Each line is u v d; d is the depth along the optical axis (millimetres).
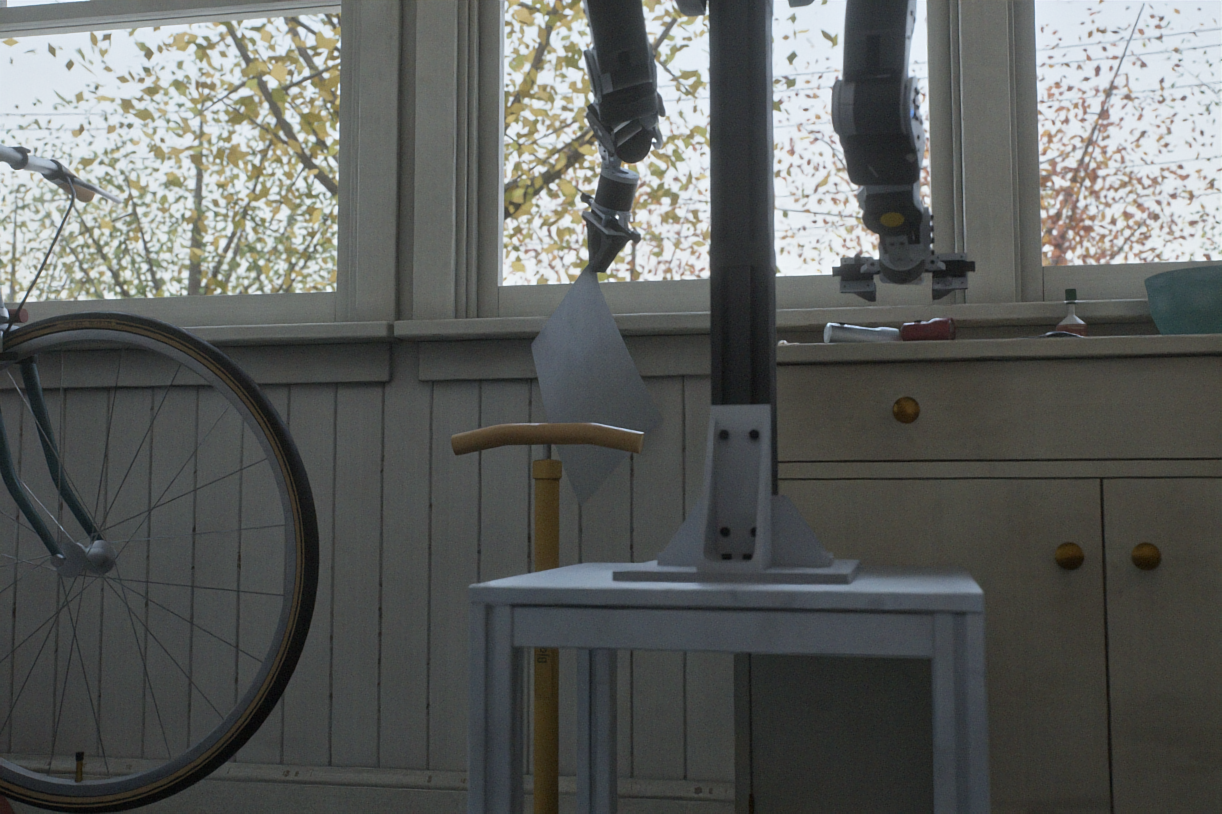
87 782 1658
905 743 1459
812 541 1220
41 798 1657
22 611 2130
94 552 1691
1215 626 1408
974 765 1008
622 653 1936
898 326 1858
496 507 1991
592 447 1833
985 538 1461
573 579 1193
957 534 1467
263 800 2006
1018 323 1829
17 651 2126
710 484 1204
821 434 1505
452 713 1978
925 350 1475
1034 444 1459
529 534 1980
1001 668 1446
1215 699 1402
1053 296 1896
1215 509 1417
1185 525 1422
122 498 2112
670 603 1073
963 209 1897
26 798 1660
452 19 2050
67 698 2102
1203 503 1420
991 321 1807
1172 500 1426
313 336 1991
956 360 1490
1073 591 1438
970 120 1883
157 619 2083
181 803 2031
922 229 1427
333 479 2046
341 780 1986
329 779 1990
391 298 2032
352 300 2063
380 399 2041
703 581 1146
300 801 1994
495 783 1096
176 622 2076
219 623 2062
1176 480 1427
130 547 2102
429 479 2016
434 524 2008
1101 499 1453
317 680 2023
